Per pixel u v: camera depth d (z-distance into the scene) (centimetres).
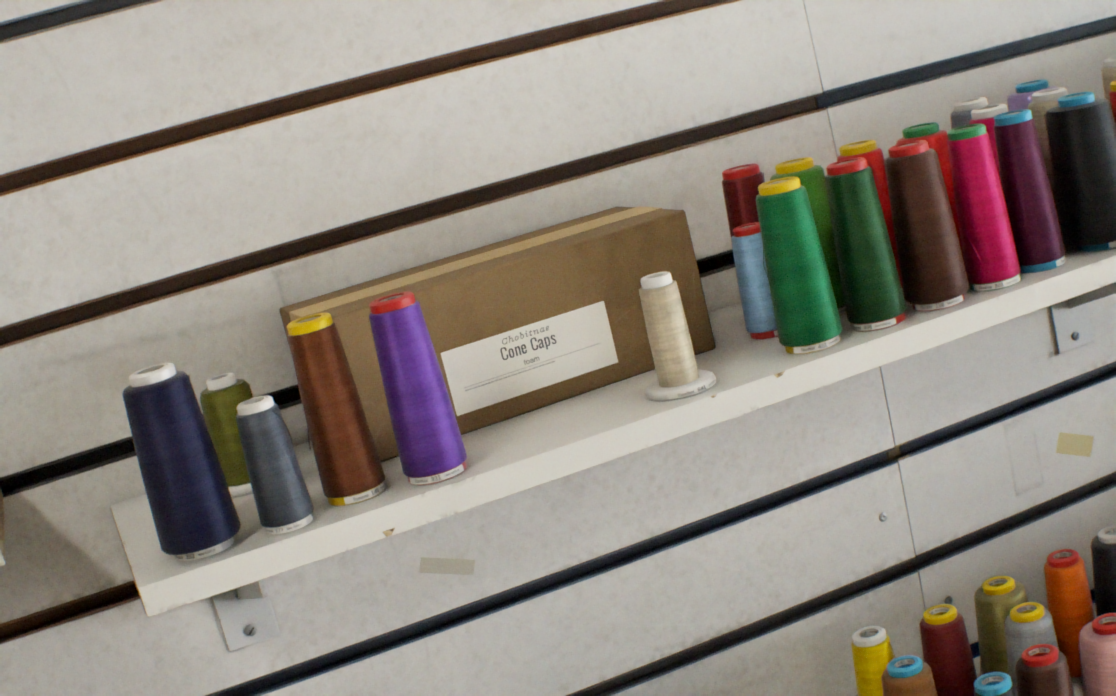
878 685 124.6
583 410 103.2
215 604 112.8
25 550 108.0
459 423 104.5
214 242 110.1
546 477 95.7
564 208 118.7
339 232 114.6
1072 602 129.2
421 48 113.5
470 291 103.8
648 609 125.1
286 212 111.6
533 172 117.5
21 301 106.0
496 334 104.8
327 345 93.2
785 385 100.6
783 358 103.6
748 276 109.3
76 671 110.2
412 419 93.9
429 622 120.5
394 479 97.8
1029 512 138.8
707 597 126.8
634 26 118.9
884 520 131.6
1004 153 108.6
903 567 134.8
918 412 131.6
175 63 107.7
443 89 114.4
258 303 111.7
